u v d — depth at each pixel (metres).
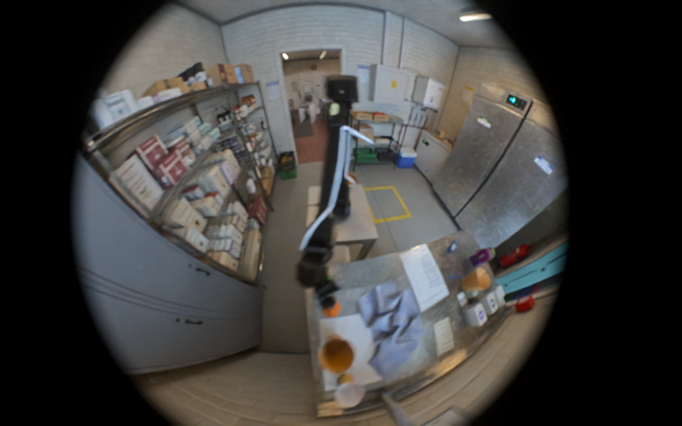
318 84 5.234
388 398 0.163
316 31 1.013
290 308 1.188
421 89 1.464
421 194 2.079
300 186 2.348
